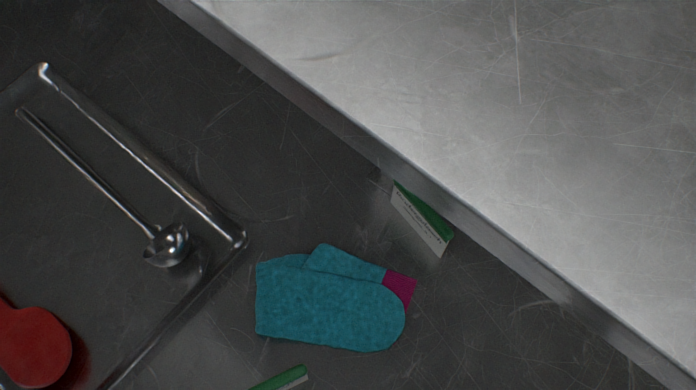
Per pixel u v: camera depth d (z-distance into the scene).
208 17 0.509
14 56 0.944
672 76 0.490
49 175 0.867
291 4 0.511
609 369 0.779
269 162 0.881
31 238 0.832
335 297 0.792
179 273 0.817
